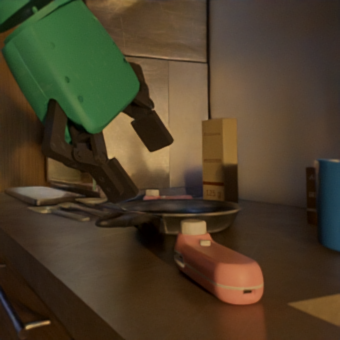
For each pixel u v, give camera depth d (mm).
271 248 558
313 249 554
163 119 1202
